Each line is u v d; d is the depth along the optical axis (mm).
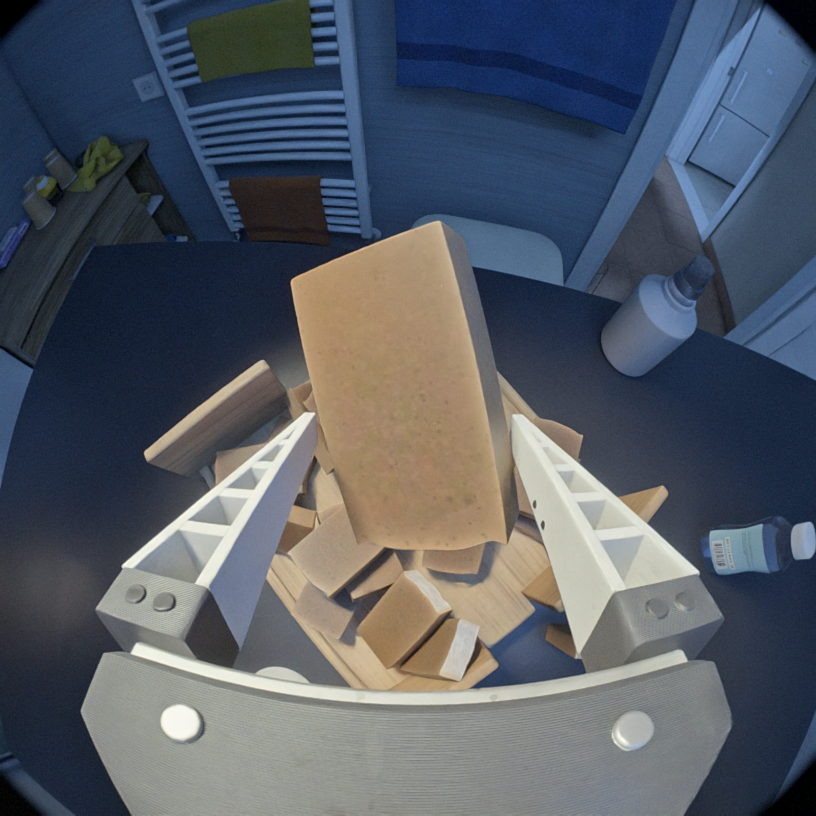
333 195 973
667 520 460
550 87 534
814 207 774
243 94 713
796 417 503
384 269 114
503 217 1034
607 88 492
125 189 844
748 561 338
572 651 335
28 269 671
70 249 704
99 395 530
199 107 679
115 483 483
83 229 738
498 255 947
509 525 118
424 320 112
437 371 113
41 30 287
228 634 60
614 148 697
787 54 659
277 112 707
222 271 599
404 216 1114
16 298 639
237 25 457
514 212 1005
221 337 557
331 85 693
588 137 696
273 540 91
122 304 588
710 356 544
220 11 459
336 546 353
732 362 541
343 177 992
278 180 932
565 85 515
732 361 541
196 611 52
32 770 242
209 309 574
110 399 527
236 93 708
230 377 535
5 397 658
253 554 77
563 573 78
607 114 550
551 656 408
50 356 559
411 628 331
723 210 1495
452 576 406
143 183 997
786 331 927
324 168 965
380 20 513
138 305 585
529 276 926
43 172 761
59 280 708
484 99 679
